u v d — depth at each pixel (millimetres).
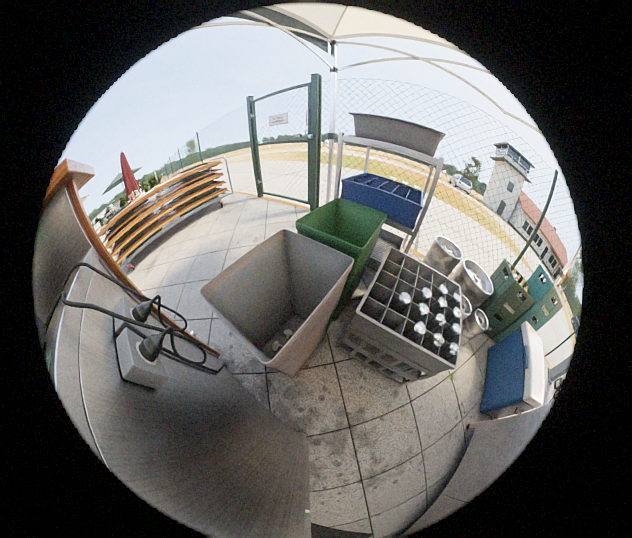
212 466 79
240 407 379
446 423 426
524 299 391
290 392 700
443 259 843
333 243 558
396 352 533
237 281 496
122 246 1053
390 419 555
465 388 542
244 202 2337
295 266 678
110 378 55
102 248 148
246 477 93
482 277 788
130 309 172
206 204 1968
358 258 543
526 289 369
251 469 121
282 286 754
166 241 1711
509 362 337
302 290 768
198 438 120
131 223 1091
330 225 884
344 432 539
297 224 608
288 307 912
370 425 550
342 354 843
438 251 864
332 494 251
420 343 457
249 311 620
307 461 264
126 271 1318
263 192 2339
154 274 1265
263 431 316
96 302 95
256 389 700
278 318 868
